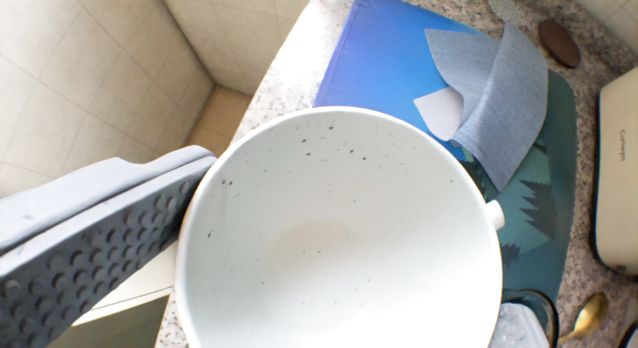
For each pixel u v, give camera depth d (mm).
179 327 233
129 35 630
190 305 56
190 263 60
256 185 90
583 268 245
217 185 68
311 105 276
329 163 101
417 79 281
